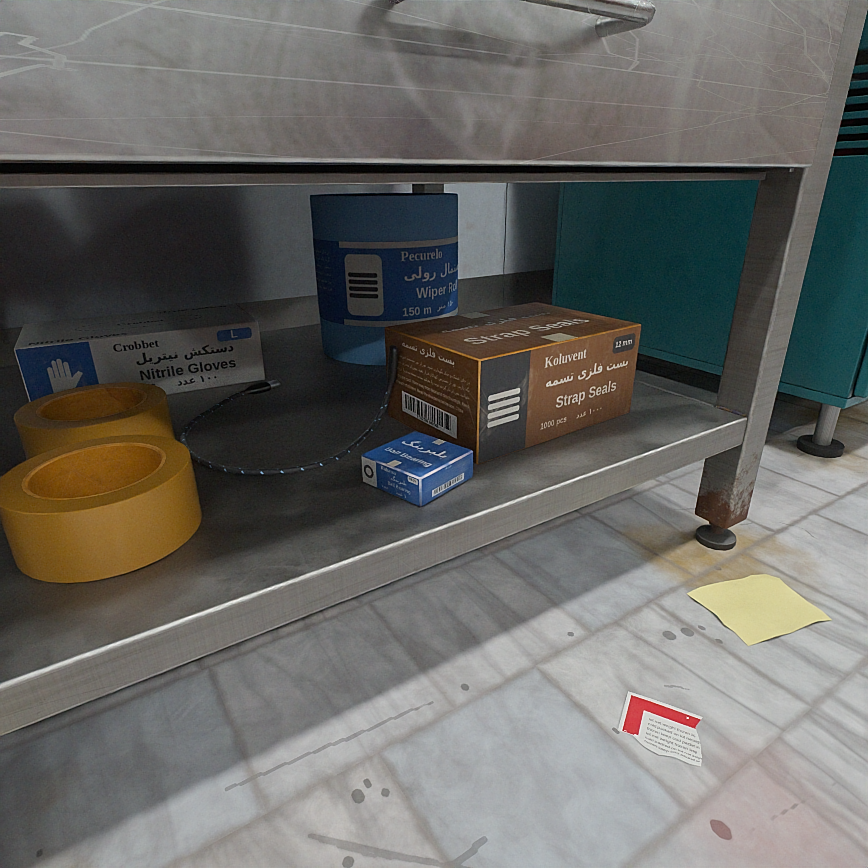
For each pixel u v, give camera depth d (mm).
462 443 495
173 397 646
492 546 659
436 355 495
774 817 378
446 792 395
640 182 972
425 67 276
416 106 280
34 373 585
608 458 496
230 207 985
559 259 1162
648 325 1022
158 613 322
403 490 430
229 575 353
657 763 413
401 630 537
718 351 923
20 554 347
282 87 246
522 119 314
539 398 505
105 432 452
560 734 435
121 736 436
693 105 379
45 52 203
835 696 465
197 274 992
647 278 1002
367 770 410
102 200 886
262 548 378
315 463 480
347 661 503
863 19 463
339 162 270
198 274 993
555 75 316
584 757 418
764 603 562
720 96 390
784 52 410
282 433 551
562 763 414
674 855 357
